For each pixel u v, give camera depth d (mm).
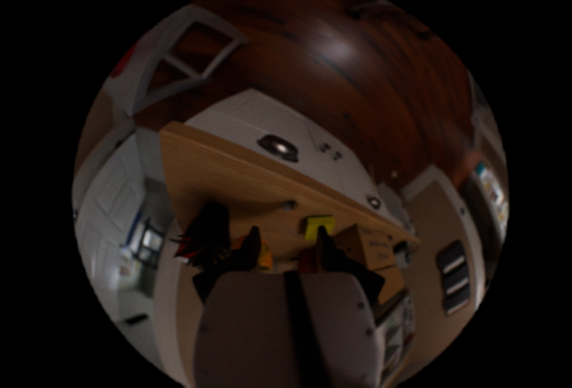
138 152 748
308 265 416
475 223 1105
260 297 59
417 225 1073
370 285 74
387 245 356
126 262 1402
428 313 438
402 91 528
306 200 234
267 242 393
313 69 532
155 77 318
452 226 646
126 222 720
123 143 444
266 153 242
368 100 651
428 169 1056
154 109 518
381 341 304
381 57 378
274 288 66
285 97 677
